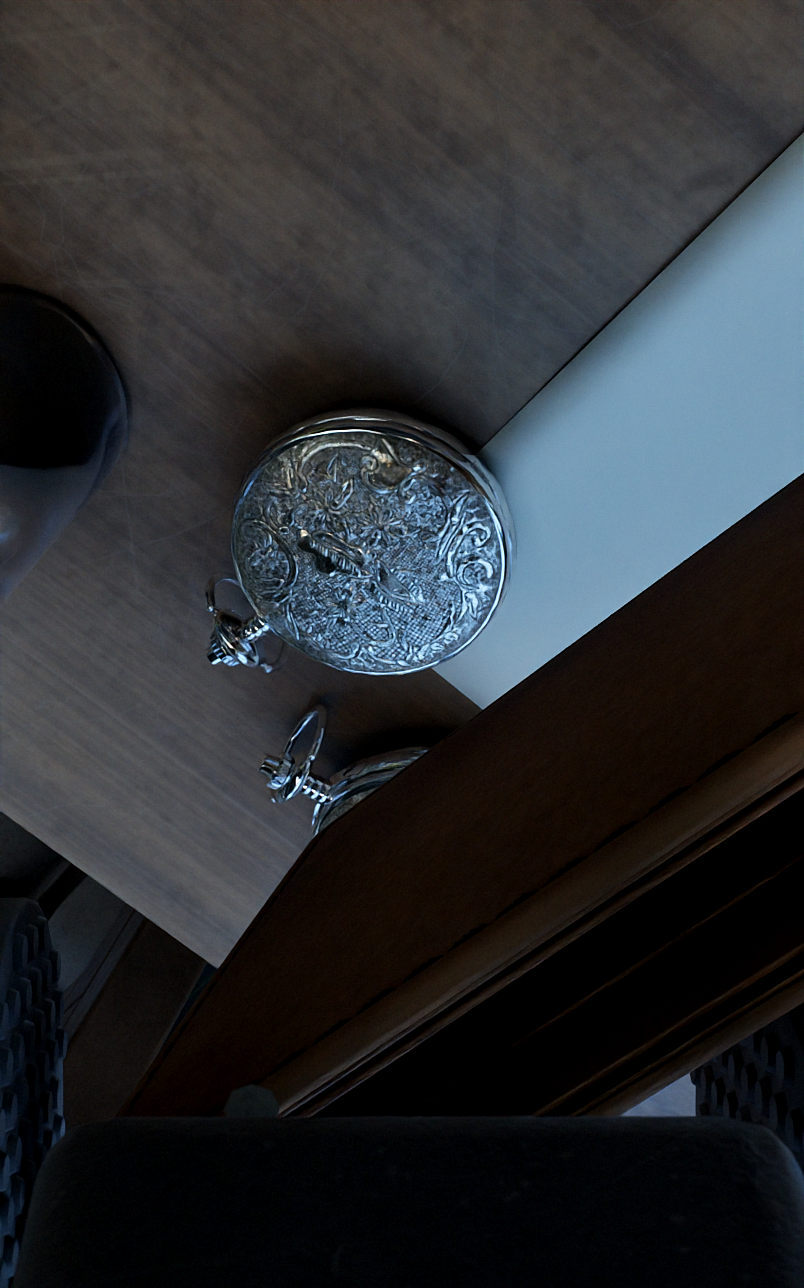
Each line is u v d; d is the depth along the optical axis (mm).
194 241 269
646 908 139
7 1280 132
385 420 268
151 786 346
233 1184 68
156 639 322
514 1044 134
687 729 126
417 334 267
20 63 260
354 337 271
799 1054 123
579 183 245
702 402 258
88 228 274
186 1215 67
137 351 285
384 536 273
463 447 270
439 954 125
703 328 251
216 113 255
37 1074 141
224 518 300
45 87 262
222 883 356
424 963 124
